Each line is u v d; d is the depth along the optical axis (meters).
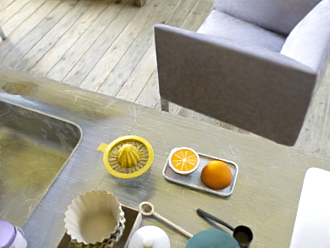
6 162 1.081
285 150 0.871
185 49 1.489
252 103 1.501
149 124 0.950
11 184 1.030
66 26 2.788
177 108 2.164
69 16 2.875
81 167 0.874
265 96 1.435
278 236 0.736
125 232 0.759
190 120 0.950
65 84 1.070
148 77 2.357
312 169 0.822
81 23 2.802
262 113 1.512
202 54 1.459
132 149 0.790
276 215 0.765
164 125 0.944
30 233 0.772
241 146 0.886
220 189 0.806
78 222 0.716
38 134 1.104
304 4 1.678
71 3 3.000
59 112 0.998
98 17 2.842
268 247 0.722
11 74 1.114
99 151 0.903
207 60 1.467
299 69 1.282
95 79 2.374
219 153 0.877
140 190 0.823
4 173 1.056
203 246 0.596
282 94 1.384
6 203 0.991
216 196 0.802
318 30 1.431
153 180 0.838
